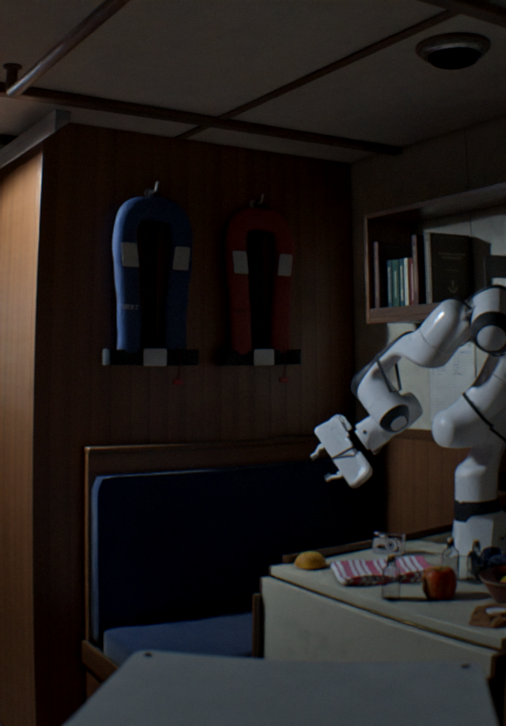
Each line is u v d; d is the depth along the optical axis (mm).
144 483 2252
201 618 2182
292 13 1699
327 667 885
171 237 2525
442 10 1669
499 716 1215
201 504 2324
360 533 2572
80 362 2334
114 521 2178
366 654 1514
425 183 2653
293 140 2700
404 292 2458
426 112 2383
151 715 748
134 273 2424
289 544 2435
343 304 2850
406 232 2655
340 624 1600
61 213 2411
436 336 1944
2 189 2752
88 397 2320
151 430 2392
